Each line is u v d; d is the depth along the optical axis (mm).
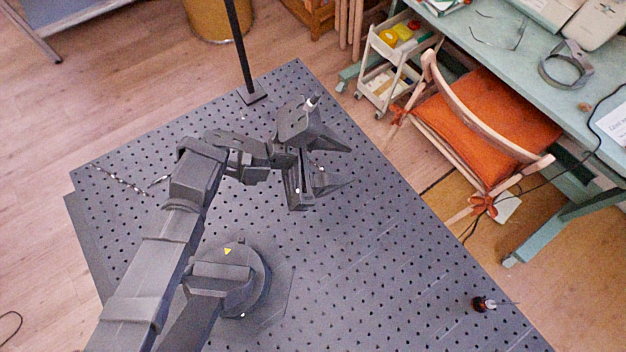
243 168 382
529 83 883
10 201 1513
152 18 2045
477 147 1017
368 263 620
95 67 1869
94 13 1786
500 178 1004
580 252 1416
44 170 1583
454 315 581
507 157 992
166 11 2073
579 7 887
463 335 567
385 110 1633
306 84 809
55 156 1617
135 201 674
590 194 1251
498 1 1027
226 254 546
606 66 910
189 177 301
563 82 885
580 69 899
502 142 816
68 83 1818
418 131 1685
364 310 584
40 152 1626
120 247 632
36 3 1758
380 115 1671
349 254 627
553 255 1410
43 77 1836
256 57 1905
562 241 1437
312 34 1918
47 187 1544
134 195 679
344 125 756
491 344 561
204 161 320
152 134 744
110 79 1831
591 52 933
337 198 677
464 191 1540
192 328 366
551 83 877
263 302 556
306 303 589
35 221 1472
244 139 388
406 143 1653
